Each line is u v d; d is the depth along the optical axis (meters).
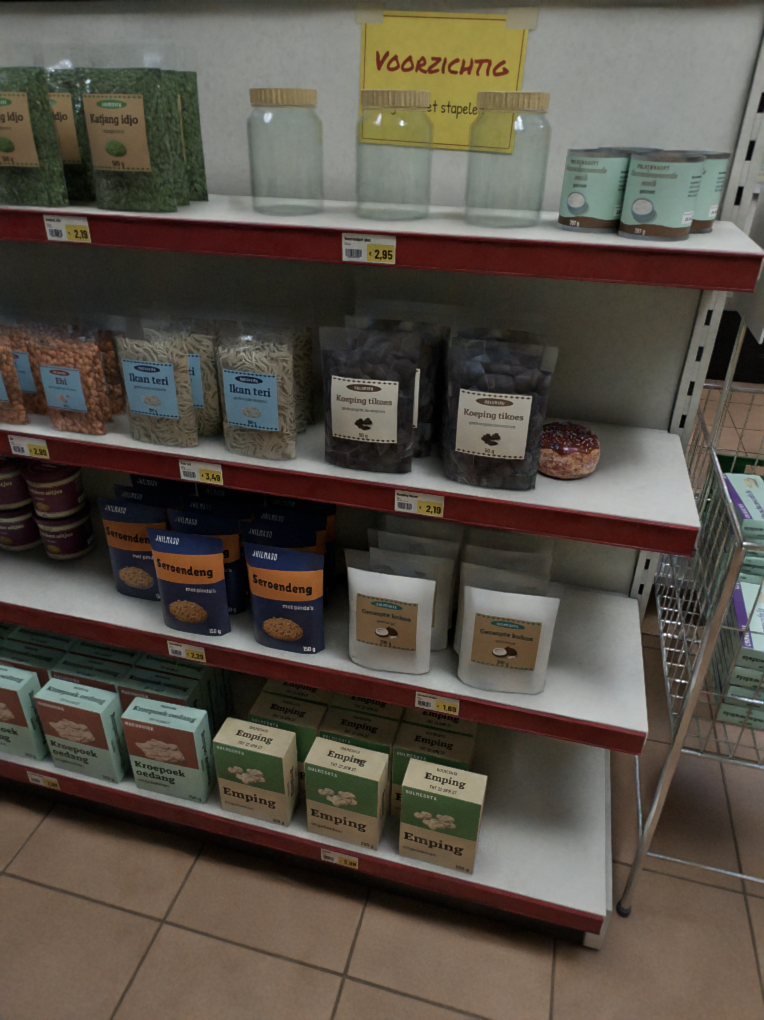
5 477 1.201
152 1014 1.055
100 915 1.181
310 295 1.089
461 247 0.771
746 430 2.988
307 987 1.090
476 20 0.863
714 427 1.046
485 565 1.016
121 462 0.977
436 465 0.931
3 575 1.212
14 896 1.207
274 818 1.158
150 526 1.092
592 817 1.186
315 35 0.918
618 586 1.193
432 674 1.019
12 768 1.266
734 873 1.089
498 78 0.886
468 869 1.090
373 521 1.260
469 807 1.020
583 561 1.188
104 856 1.272
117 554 1.129
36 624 1.147
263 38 0.935
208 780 1.195
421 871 1.099
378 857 1.119
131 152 0.832
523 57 0.869
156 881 1.233
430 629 0.981
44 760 1.270
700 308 0.945
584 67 0.859
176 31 0.959
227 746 1.100
